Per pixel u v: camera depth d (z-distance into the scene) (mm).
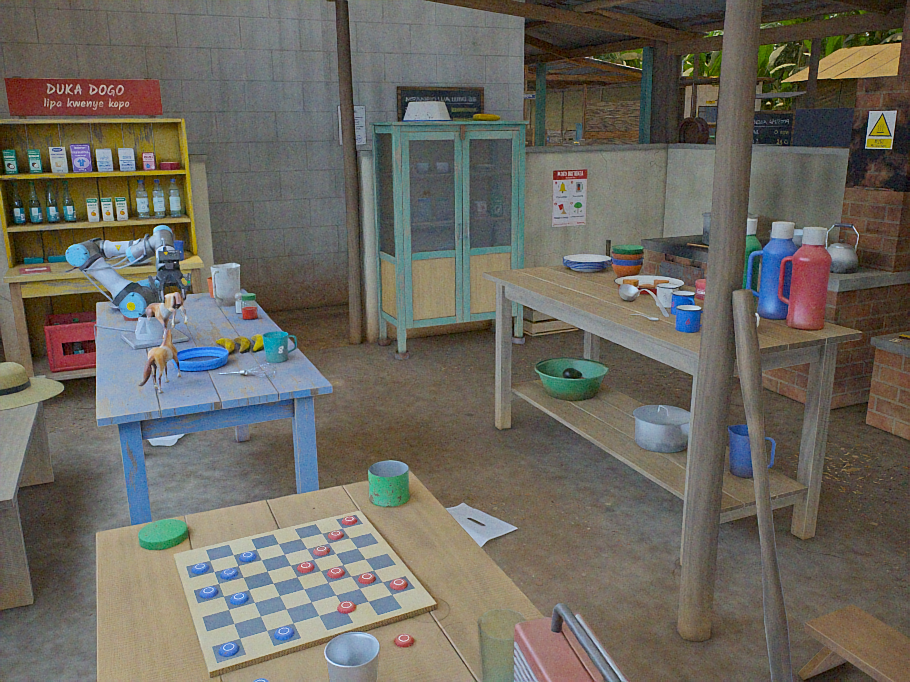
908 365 3762
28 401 3131
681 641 2347
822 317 2720
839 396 4220
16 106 4355
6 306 4612
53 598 2594
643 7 5611
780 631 2089
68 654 2317
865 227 4277
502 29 6802
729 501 2747
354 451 3738
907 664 1964
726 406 2168
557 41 8750
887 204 4141
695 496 2242
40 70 5508
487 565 1405
